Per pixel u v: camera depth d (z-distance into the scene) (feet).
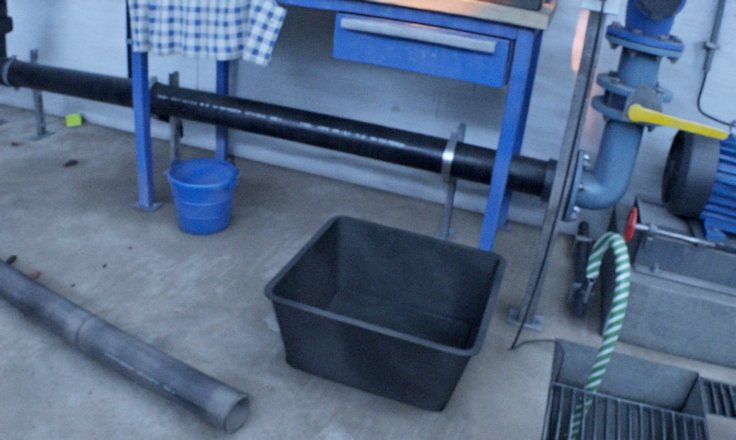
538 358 4.899
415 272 5.212
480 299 5.064
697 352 4.948
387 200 7.404
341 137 5.985
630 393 5.153
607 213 6.808
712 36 5.514
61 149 7.877
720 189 4.719
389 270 5.285
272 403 4.157
